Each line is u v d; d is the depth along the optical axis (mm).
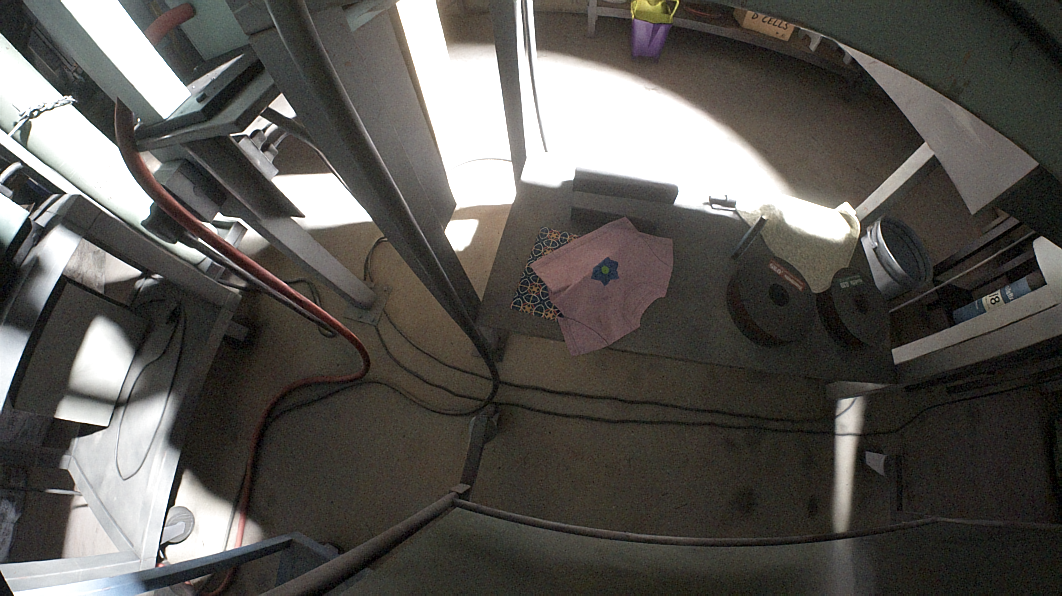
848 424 670
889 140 1322
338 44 159
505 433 741
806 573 256
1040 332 179
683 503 638
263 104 177
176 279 544
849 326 497
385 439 735
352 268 983
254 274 392
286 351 851
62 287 389
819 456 643
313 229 1077
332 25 148
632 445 714
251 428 734
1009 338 234
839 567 252
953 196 1109
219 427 728
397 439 736
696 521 614
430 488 680
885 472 514
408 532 298
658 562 332
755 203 692
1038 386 540
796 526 569
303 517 627
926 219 1018
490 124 1299
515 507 658
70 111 293
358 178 249
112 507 402
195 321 688
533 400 777
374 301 913
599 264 622
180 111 168
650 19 1373
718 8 1677
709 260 642
